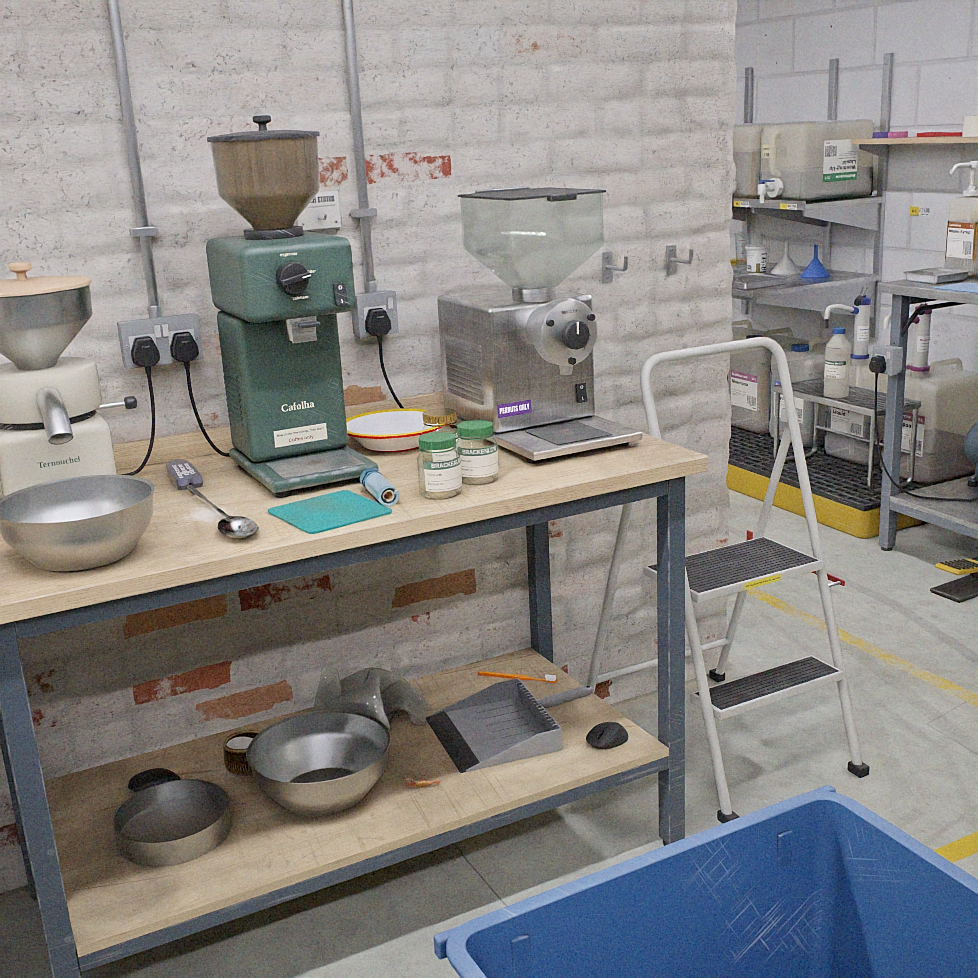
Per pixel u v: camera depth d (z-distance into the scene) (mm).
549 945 691
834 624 2605
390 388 2414
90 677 2336
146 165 2152
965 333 4275
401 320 2457
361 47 2276
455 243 2477
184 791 2196
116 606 1716
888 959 744
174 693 2433
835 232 4760
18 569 1738
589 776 2230
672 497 2154
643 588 2960
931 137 4063
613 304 2697
